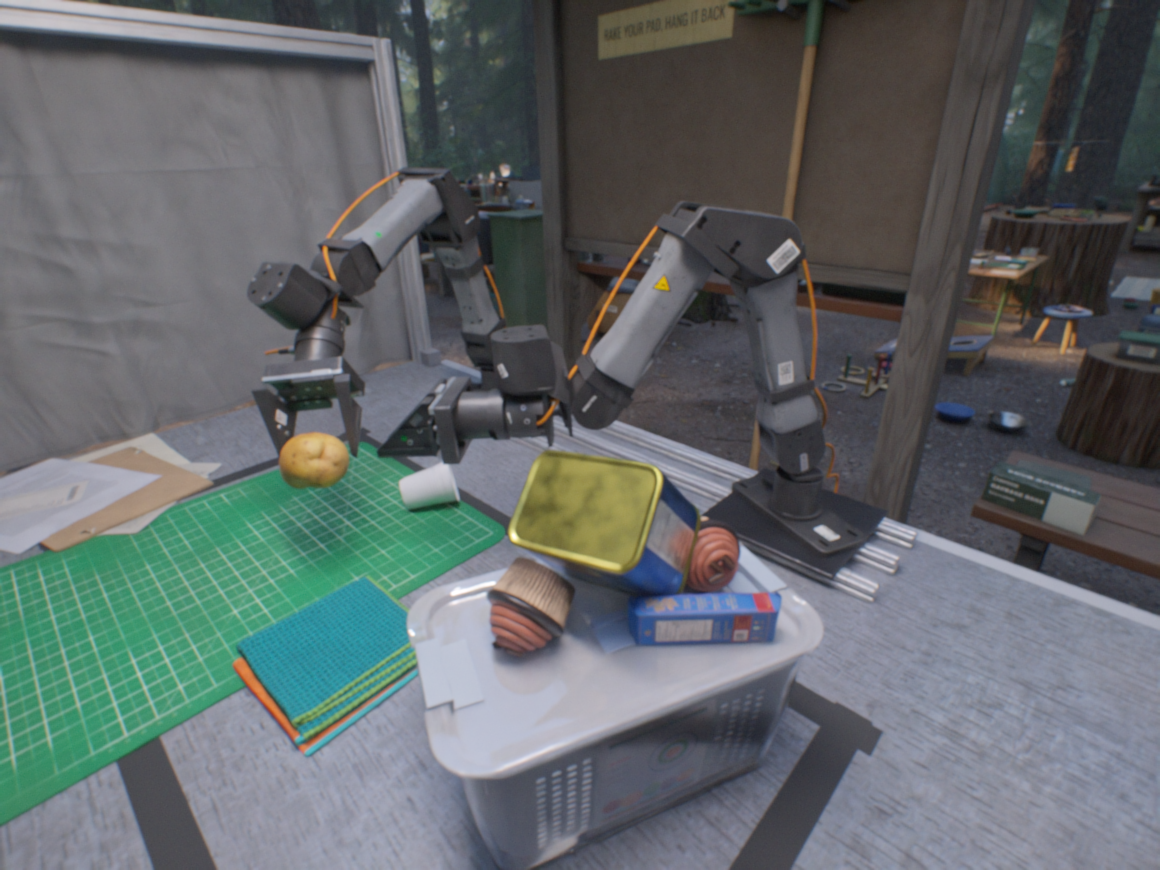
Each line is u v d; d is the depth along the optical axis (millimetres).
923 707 556
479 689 412
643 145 1893
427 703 391
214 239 1172
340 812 479
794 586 713
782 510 783
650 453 1037
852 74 1412
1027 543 1487
